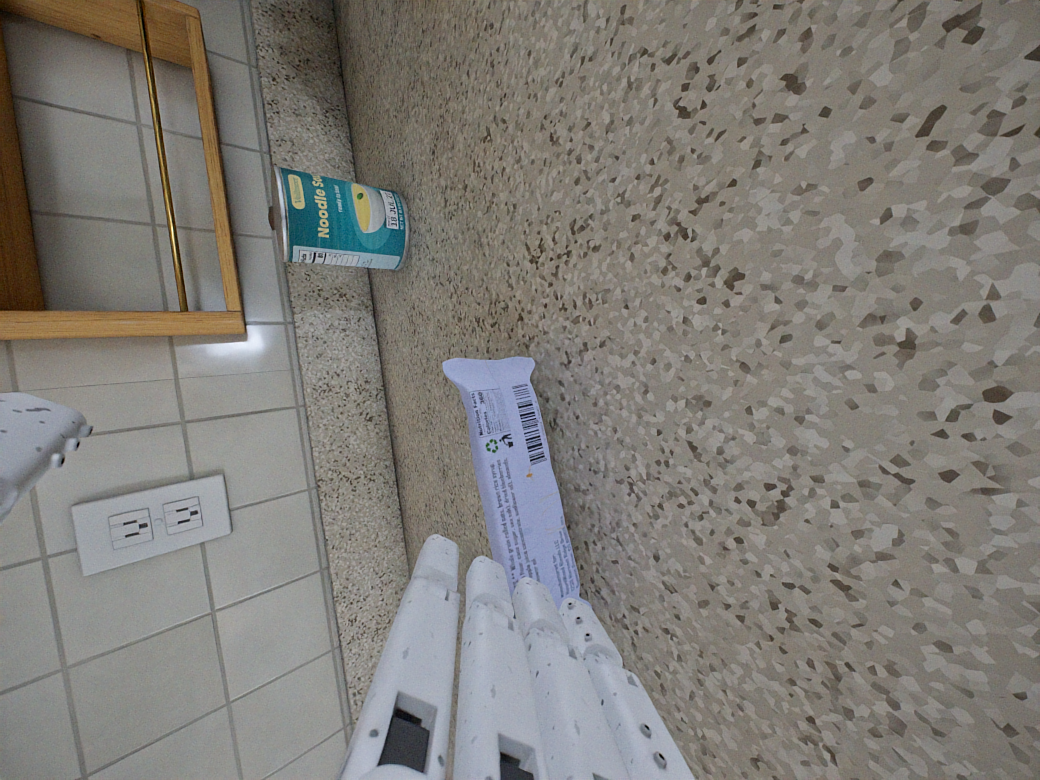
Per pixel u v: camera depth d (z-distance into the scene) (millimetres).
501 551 167
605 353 167
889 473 94
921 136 82
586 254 169
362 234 321
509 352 231
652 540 158
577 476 193
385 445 481
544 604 117
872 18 86
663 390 145
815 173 99
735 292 119
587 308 173
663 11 127
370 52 375
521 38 187
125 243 349
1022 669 79
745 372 119
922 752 95
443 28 250
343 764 53
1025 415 75
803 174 101
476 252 250
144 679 342
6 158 290
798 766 120
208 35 396
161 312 312
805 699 116
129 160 353
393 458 487
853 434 99
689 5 119
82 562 319
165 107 371
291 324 432
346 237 315
